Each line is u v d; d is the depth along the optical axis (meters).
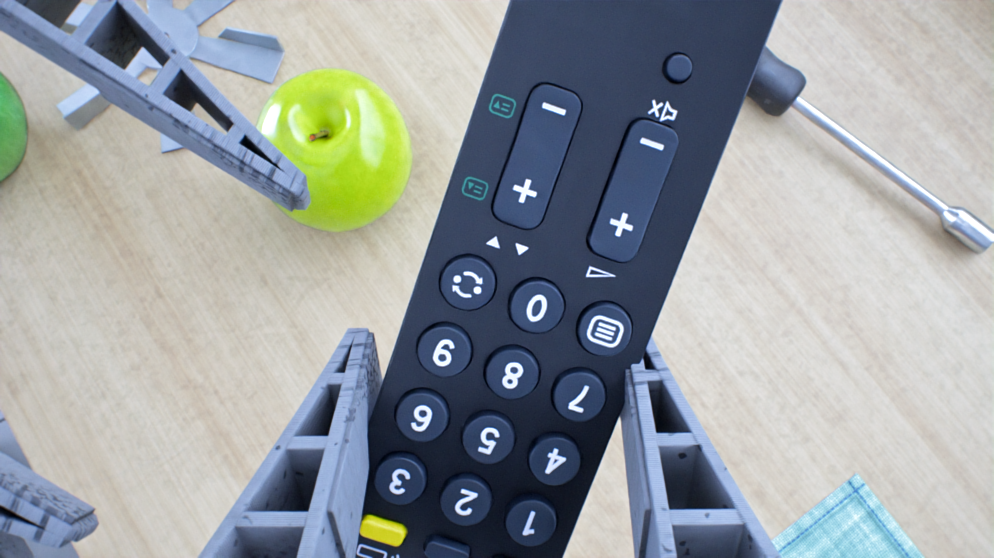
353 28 0.486
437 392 0.152
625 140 0.140
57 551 1.243
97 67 0.145
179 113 0.148
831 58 0.473
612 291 0.147
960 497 0.409
